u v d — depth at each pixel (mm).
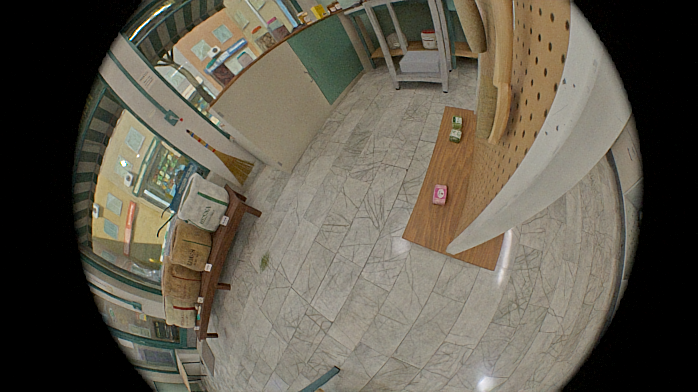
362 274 759
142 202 3918
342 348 592
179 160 1300
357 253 819
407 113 1118
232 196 1120
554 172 51
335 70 1314
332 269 828
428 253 685
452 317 501
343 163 1133
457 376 313
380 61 1743
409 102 1166
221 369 615
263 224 1203
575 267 232
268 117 985
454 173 675
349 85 1575
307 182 1194
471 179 530
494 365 255
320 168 1203
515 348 249
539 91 60
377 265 753
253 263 1071
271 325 776
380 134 1122
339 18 1046
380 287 699
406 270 690
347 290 746
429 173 727
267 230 1154
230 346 762
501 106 124
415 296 617
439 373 363
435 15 531
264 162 1514
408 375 411
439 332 488
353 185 1018
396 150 1008
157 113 524
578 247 260
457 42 1123
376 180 970
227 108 720
